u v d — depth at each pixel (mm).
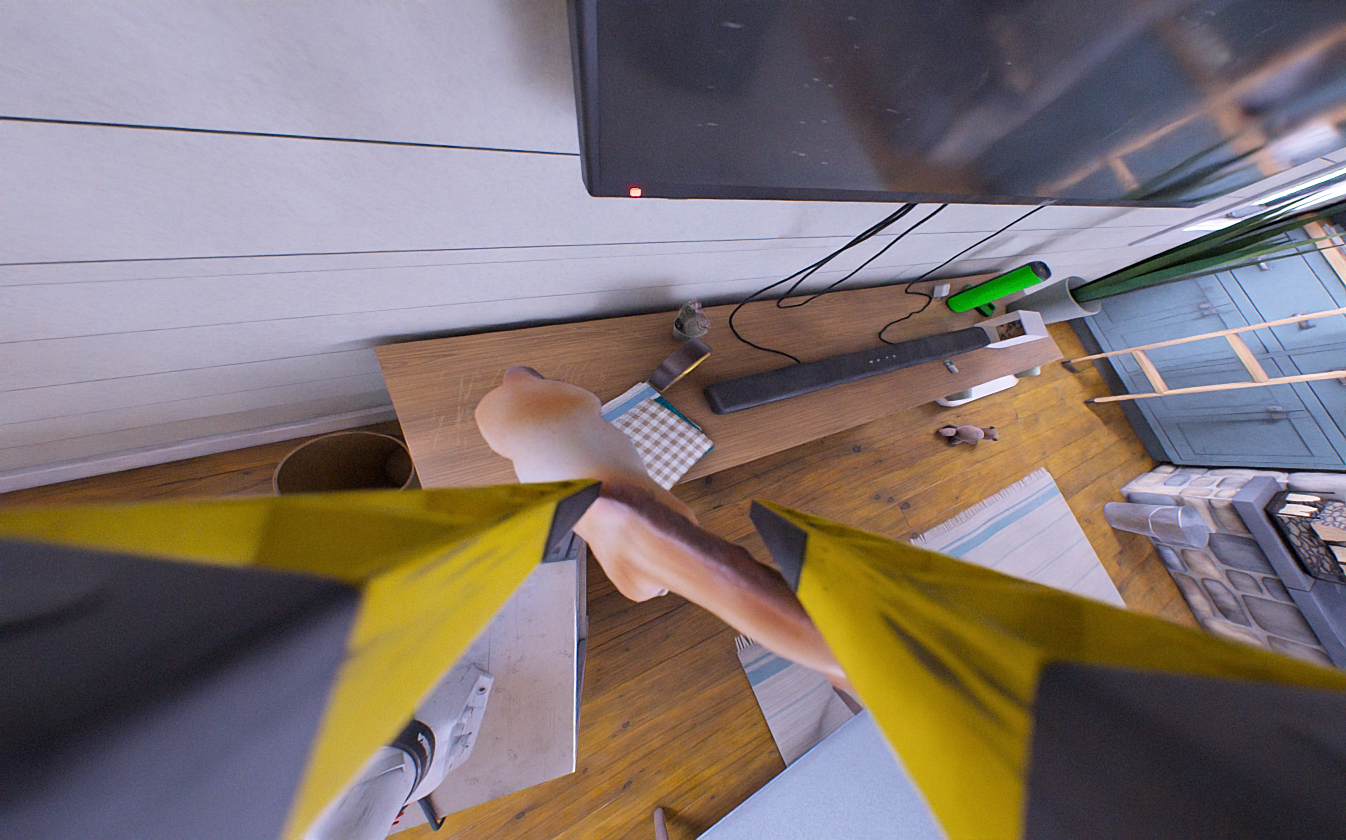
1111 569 1690
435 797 445
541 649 522
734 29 126
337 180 226
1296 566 1456
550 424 106
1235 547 1590
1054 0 146
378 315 402
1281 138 364
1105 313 2007
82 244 225
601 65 126
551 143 240
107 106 162
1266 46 211
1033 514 1599
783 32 131
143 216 217
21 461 563
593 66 127
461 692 447
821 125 182
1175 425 1927
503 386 126
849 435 1378
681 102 149
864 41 143
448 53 175
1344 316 1405
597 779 840
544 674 516
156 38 145
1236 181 478
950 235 628
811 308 717
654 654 951
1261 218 622
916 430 1507
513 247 343
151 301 290
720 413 539
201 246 250
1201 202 543
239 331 364
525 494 65
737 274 554
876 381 723
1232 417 1745
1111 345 2034
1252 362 1501
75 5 131
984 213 565
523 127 223
